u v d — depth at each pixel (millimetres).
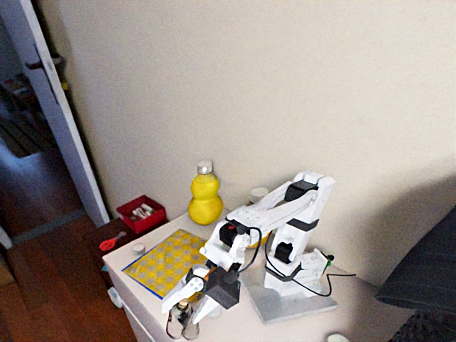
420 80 432
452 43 401
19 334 1661
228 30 621
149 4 774
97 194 1666
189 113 828
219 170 836
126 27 891
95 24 1023
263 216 385
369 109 486
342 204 589
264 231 396
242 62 625
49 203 2628
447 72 412
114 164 1506
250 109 657
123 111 1144
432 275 246
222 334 594
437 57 413
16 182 2982
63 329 1638
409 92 444
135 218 1310
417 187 485
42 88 1534
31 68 1266
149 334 871
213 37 657
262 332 584
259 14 560
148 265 767
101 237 1258
